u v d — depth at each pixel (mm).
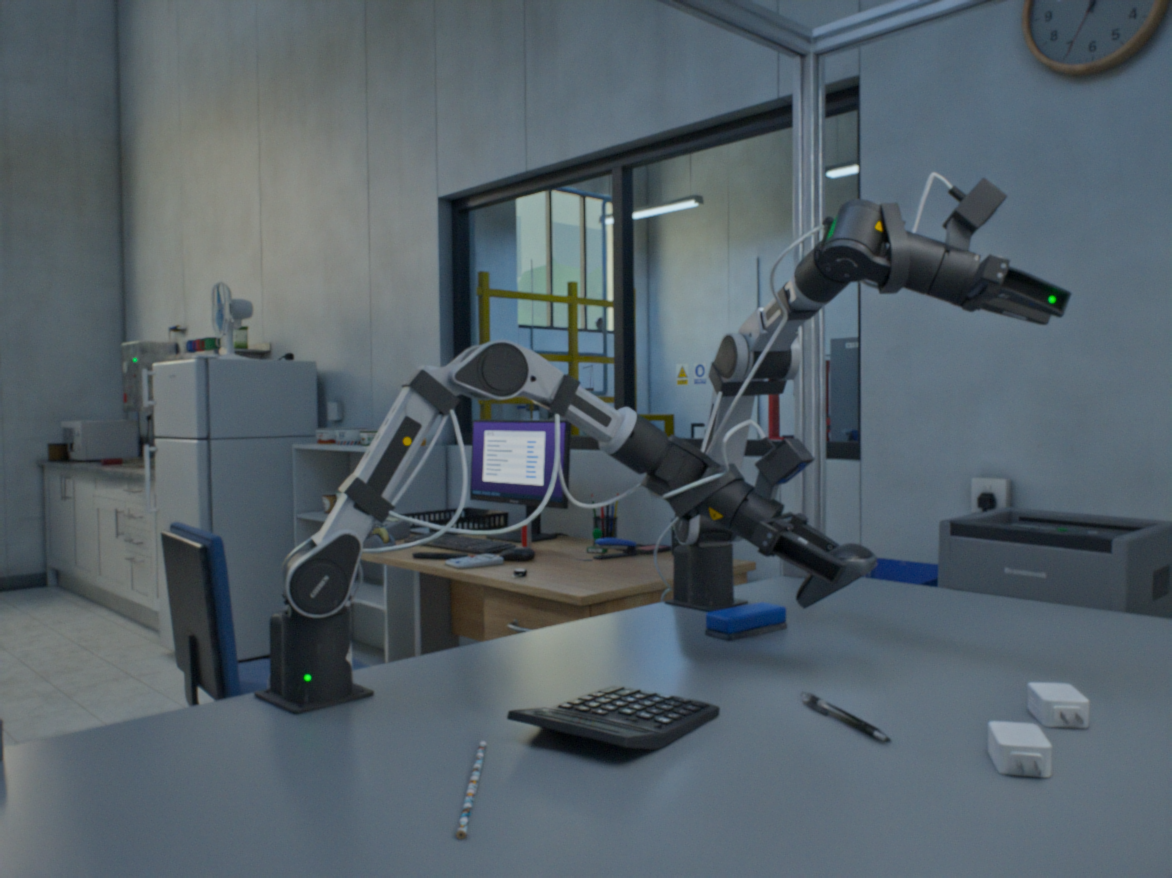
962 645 1162
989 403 2344
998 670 1052
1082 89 2165
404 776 767
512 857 627
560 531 3518
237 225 5473
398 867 615
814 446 1648
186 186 6007
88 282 6755
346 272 4590
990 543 1938
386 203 4312
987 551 1943
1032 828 660
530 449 3259
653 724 845
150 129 6435
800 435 1664
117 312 6892
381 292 4366
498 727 883
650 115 3129
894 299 2519
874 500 2581
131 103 6690
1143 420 2096
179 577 2545
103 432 6350
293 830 670
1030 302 965
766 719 897
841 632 1236
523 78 3590
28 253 6491
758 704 943
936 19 1488
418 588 3549
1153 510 2087
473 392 1040
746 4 1496
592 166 3435
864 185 2572
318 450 4470
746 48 2841
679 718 863
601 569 2680
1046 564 1858
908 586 1542
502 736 859
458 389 997
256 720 910
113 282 6869
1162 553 1898
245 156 5368
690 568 1402
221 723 902
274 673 984
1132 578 1776
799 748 821
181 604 2562
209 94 5705
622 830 665
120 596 5655
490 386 990
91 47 6739
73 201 6678
